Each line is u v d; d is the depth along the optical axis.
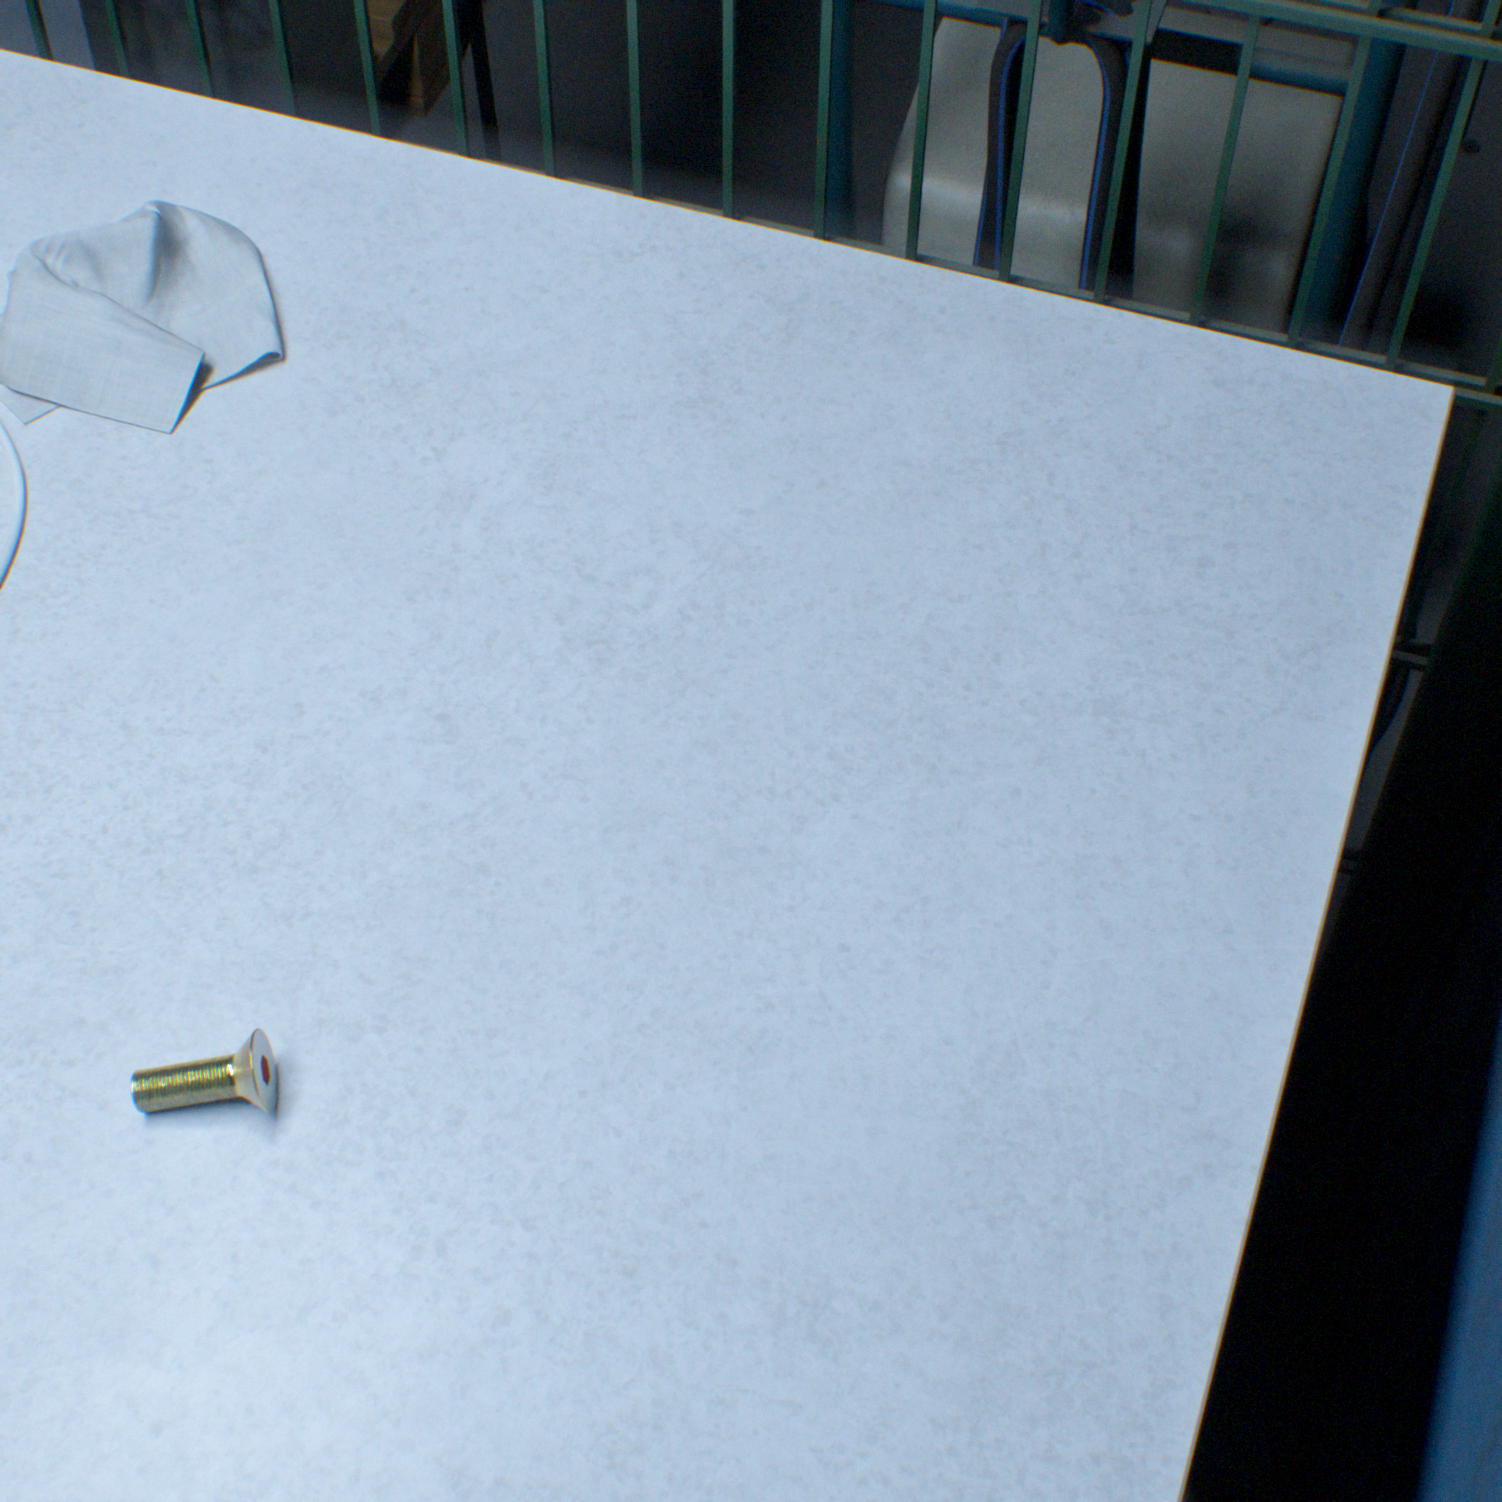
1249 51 1.131
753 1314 0.856
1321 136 1.747
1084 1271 0.867
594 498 1.097
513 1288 0.861
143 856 0.974
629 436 1.122
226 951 0.947
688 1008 0.933
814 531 1.086
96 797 0.992
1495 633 1.294
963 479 1.107
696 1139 0.898
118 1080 0.911
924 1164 0.893
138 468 1.106
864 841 0.982
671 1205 0.882
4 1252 0.868
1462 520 2.108
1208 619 1.056
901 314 1.174
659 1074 0.915
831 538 1.084
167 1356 0.844
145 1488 0.816
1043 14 1.369
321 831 0.983
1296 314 1.237
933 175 1.760
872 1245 0.873
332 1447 0.825
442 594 1.061
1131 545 1.083
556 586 1.065
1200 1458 1.591
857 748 1.011
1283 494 1.103
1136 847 0.981
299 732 1.014
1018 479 1.107
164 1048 0.920
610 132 2.423
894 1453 0.825
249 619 1.052
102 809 0.988
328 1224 0.876
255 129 1.256
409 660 1.038
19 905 0.959
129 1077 0.912
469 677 1.033
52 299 1.134
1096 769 1.006
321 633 1.047
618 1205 0.881
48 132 1.253
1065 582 1.069
